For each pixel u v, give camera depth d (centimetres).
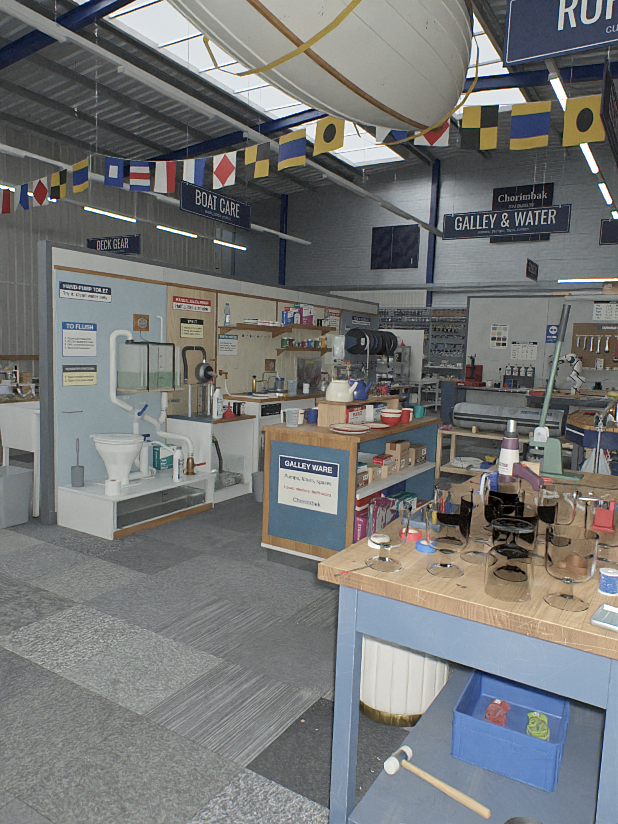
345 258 1819.3
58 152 1448.1
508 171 1555.1
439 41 385.9
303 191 1878.9
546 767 168.3
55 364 443.0
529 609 127.7
